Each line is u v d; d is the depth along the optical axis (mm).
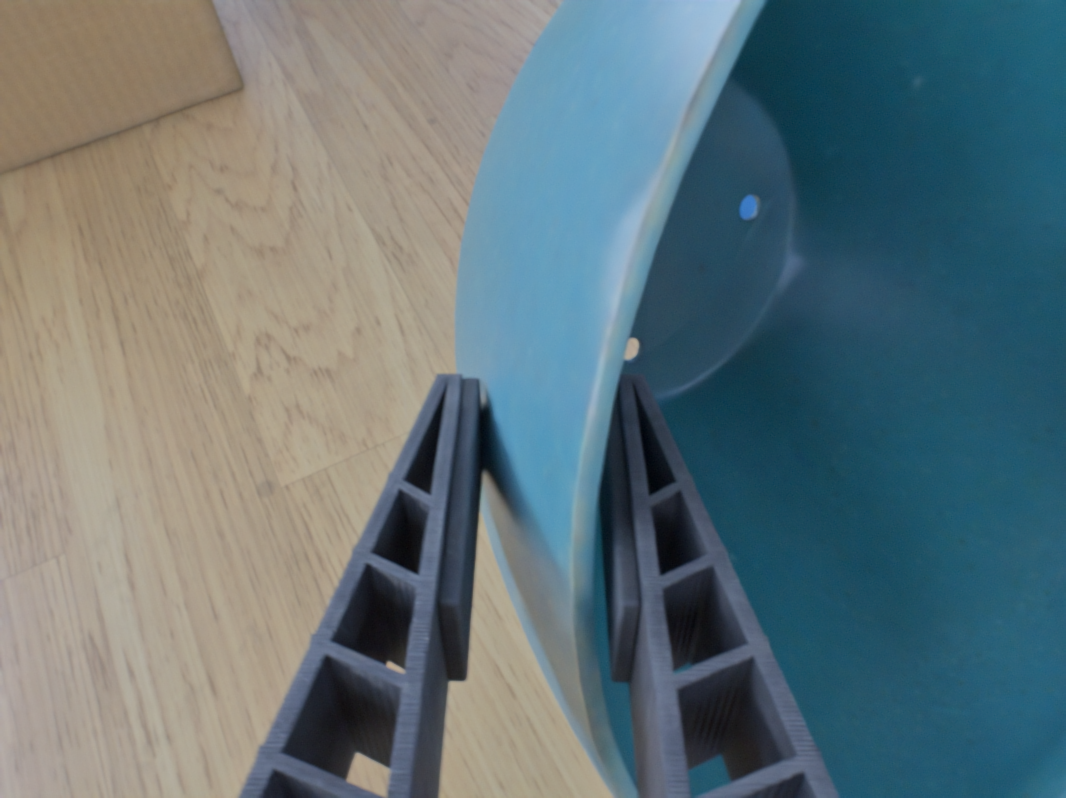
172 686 311
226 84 486
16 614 326
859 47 188
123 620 324
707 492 213
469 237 114
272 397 378
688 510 79
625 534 78
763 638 67
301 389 380
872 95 197
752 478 218
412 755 59
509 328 87
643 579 72
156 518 347
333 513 347
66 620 325
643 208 66
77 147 470
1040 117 184
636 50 73
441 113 480
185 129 476
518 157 94
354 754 77
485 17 528
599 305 70
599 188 72
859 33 184
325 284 413
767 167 215
